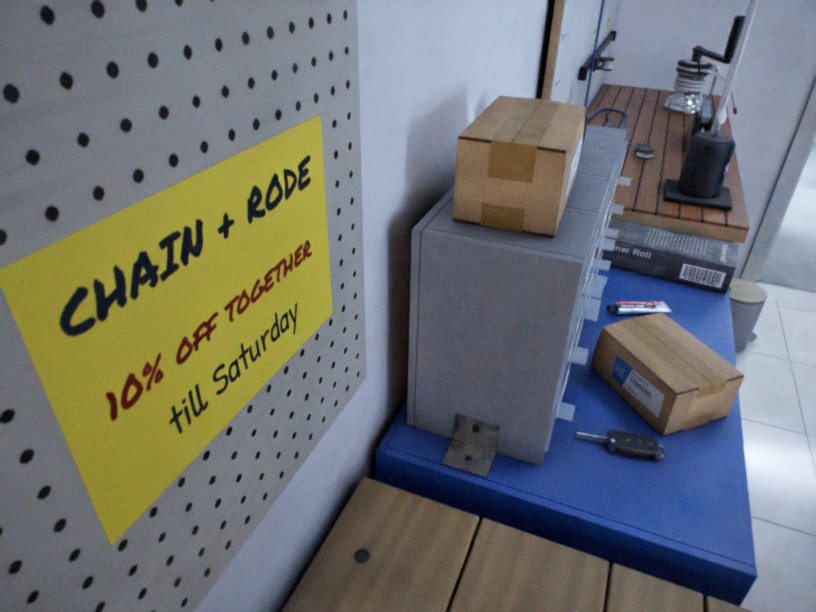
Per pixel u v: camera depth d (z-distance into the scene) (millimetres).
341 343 565
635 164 1629
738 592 657
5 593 271
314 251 472
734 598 663
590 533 699
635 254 1175
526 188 620
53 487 283
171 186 310
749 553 658
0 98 219
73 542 303
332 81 440
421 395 776
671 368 807
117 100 267
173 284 328
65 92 243
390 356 790
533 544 673
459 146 623
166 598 391
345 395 605
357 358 613
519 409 723
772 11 2225
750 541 671
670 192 1427
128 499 333
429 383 759
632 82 2528
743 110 2423
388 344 772
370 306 682
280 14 363
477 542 674
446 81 751
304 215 445
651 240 1185
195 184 326
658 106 2175
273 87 374
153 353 326
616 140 945
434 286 679
